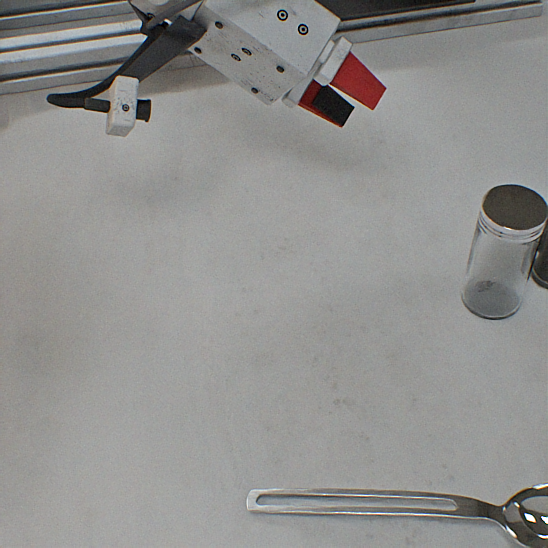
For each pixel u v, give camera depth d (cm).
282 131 95.8
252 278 83.4
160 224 87.5
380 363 77.7
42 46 98.7
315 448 72.6
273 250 85.6
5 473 71.1
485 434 73.5
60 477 70.9
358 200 89.7
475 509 66.7
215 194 90.0
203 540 67.8
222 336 79.4
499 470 71.6
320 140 95.0
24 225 87.3
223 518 68.9
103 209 88.7
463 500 67.1
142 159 93.0
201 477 71.0
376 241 86.4
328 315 80.9
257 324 80.2
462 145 94.7
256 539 67.9
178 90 99.8
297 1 71.3
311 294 82.3
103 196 89.8
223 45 73.6
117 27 100.0
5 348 78.4
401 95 99.6
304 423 74.0
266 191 90.4
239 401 75.3
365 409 74.9
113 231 86.9
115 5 107.2
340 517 69.0
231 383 76.4
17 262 84.4
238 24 69.7
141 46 75.0
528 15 108.2
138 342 78.9
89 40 99.5
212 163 92.8
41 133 95.4
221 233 86.8
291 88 74.4
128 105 69.7
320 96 79.4
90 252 85.2
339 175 91.8
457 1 102.6
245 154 93.6
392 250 85.7
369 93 73.9
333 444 72.9
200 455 72.2
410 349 78.7
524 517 68.5
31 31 106.2
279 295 82.2
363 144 94.7
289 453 72.3
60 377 76.6
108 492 70.1
